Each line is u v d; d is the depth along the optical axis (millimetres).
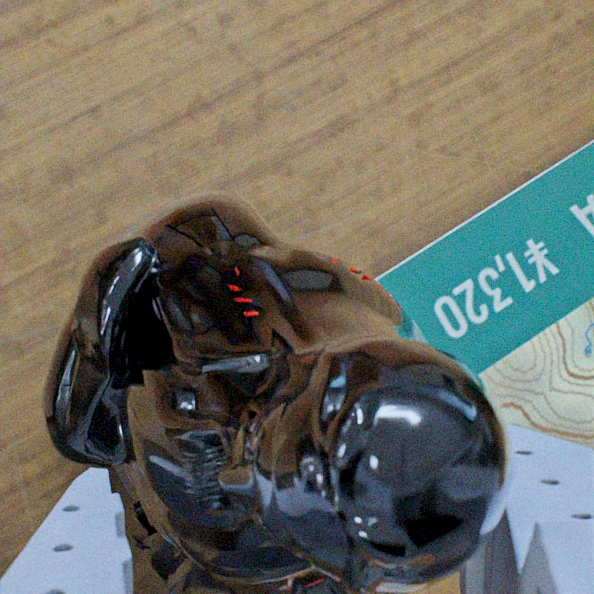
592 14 260
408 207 248
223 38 240
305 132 243
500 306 246
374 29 248
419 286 242
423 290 242
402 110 248
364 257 245
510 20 255
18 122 230
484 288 245
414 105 249
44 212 231
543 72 256
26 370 229
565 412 249
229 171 239
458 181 251
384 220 247
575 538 88
